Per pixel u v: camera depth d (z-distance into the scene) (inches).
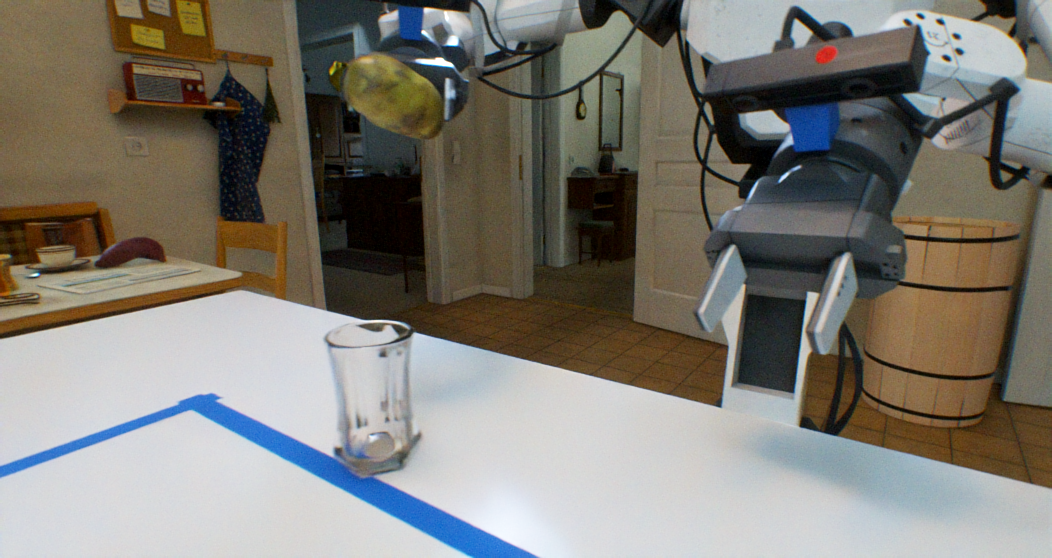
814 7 24.70
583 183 198.24
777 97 13.87
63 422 19.47
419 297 163.47
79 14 82.76
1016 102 15.56
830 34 14.26
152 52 90.44
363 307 153.36
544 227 209.69
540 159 198.24
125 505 14.68
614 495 14.77
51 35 80.45
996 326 77.52
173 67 89.49
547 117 194.63
